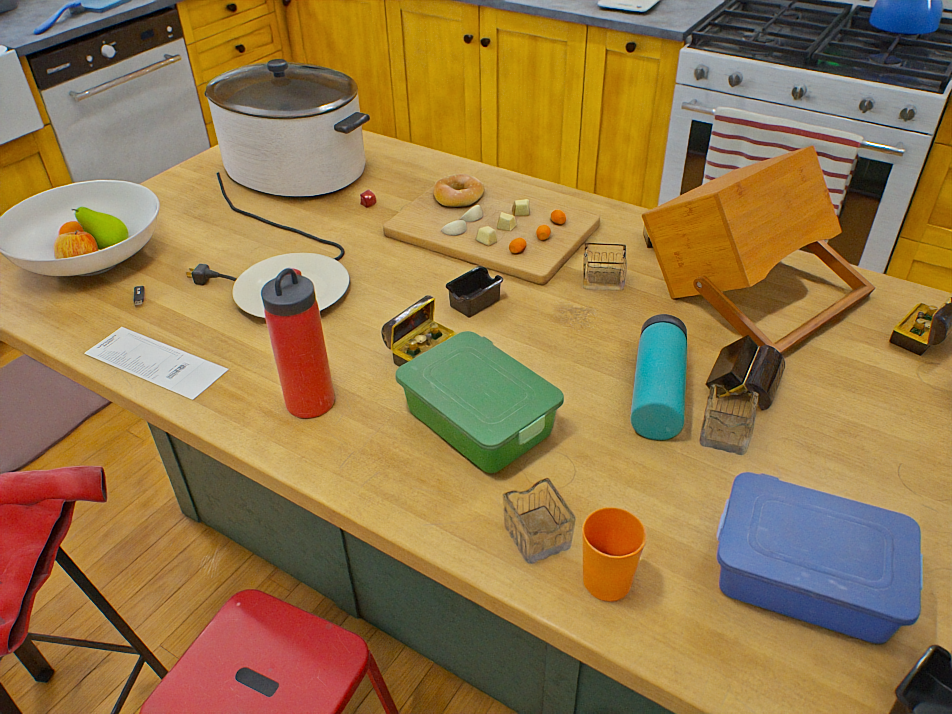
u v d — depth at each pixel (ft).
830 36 7.991
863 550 3.004
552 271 4.810
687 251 4.405
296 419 3.943
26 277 4.935
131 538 7.127
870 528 3.081
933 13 7.896
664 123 8.898
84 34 8.683
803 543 3.032
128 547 7.053
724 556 2.993
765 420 3.886
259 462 3.728
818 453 3.716
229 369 4.240
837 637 3.005
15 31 8.506
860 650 2.963
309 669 3.906
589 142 9.548
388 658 6.211
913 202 7.928
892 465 3.652
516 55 9.469
